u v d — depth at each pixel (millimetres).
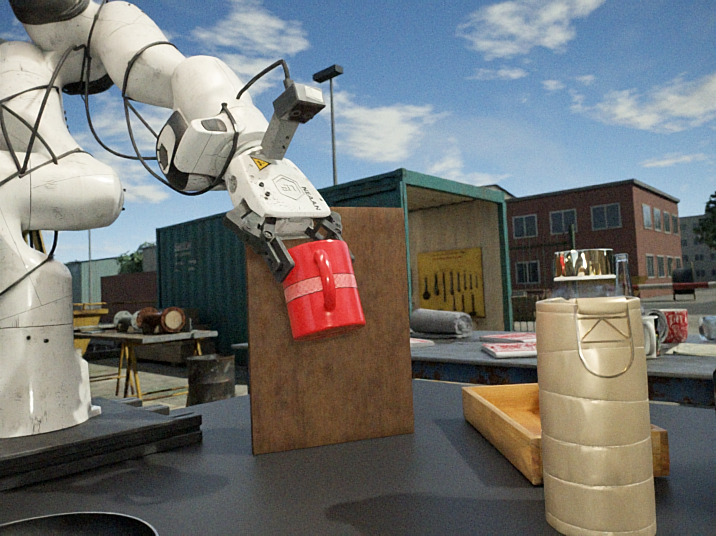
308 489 576
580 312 428
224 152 627
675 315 1474
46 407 695
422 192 7403
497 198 7662
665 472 556
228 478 621
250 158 613
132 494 581
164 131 701
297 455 700
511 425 612
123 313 5115
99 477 642
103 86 951
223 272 8570
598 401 428
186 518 511
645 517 426
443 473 607
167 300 9852
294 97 562
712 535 428
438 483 577
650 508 431
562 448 444
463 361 1349
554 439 452
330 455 694
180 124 682
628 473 423
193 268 9158
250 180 586
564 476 443
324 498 548
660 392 1086
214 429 859
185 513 524
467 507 509
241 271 8203
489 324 7927
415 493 551
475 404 774
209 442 782
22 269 697
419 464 643
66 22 833
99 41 829
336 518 498
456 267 8283
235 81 676
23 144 781
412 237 8933
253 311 719
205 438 805
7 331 688
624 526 420
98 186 760
